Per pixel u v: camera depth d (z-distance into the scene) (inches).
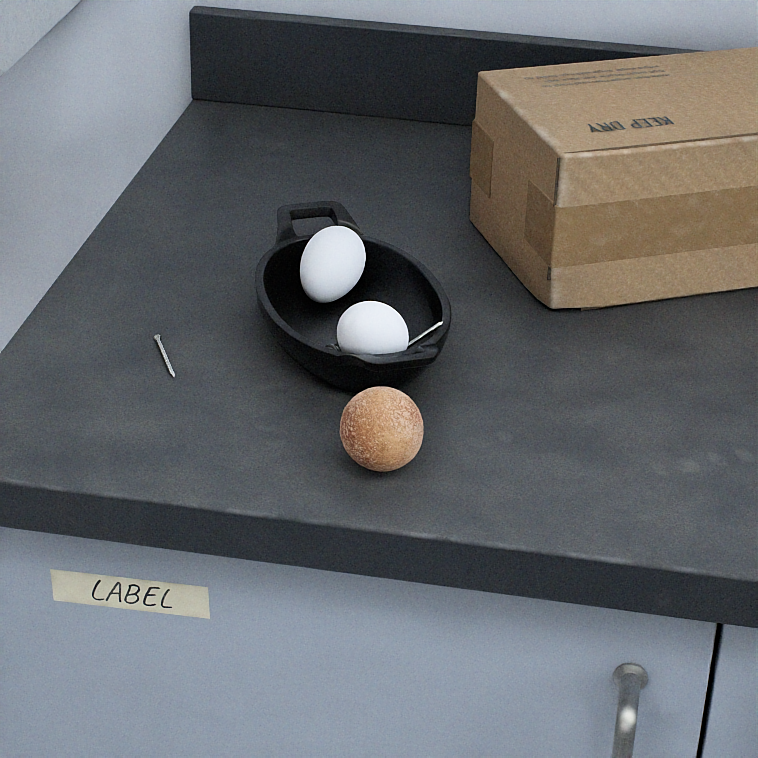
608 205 46.42
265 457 41.33
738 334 47.17
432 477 40.80
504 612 40.65
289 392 43.91
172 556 41.61
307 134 58.20
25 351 45.30
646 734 41.67
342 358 42.60
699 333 47.16
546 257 47.01
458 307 48.04
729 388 44.70
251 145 57.28
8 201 64.85
